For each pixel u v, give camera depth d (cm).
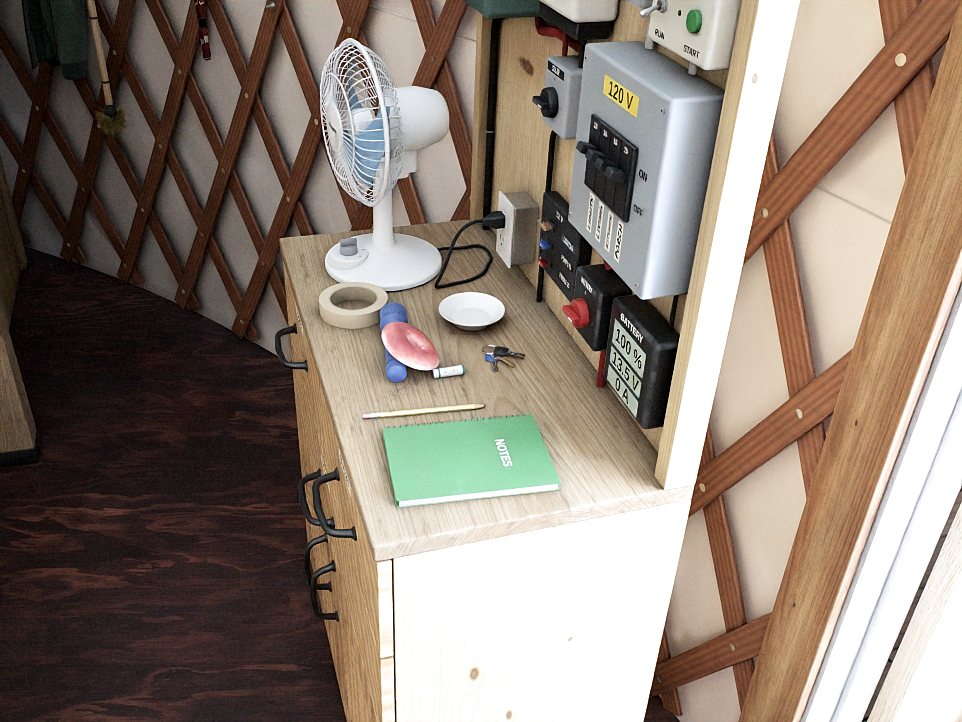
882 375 115.6
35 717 188.7
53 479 249.5
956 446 117.5
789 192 129.0
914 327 109.4
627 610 129.4
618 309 119.3
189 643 205.6
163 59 277.6
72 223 337.6
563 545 118.0
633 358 116.9
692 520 174.1
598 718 141.9
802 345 135.1
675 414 112.4
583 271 128.3
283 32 234.2
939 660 141.5
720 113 96.1
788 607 142.7
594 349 128.0
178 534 233.8
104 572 222.3
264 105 256.3
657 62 105.0
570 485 118.4
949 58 98.8
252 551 229.8
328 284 160.5
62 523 235.6
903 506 123.0
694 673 179.3
